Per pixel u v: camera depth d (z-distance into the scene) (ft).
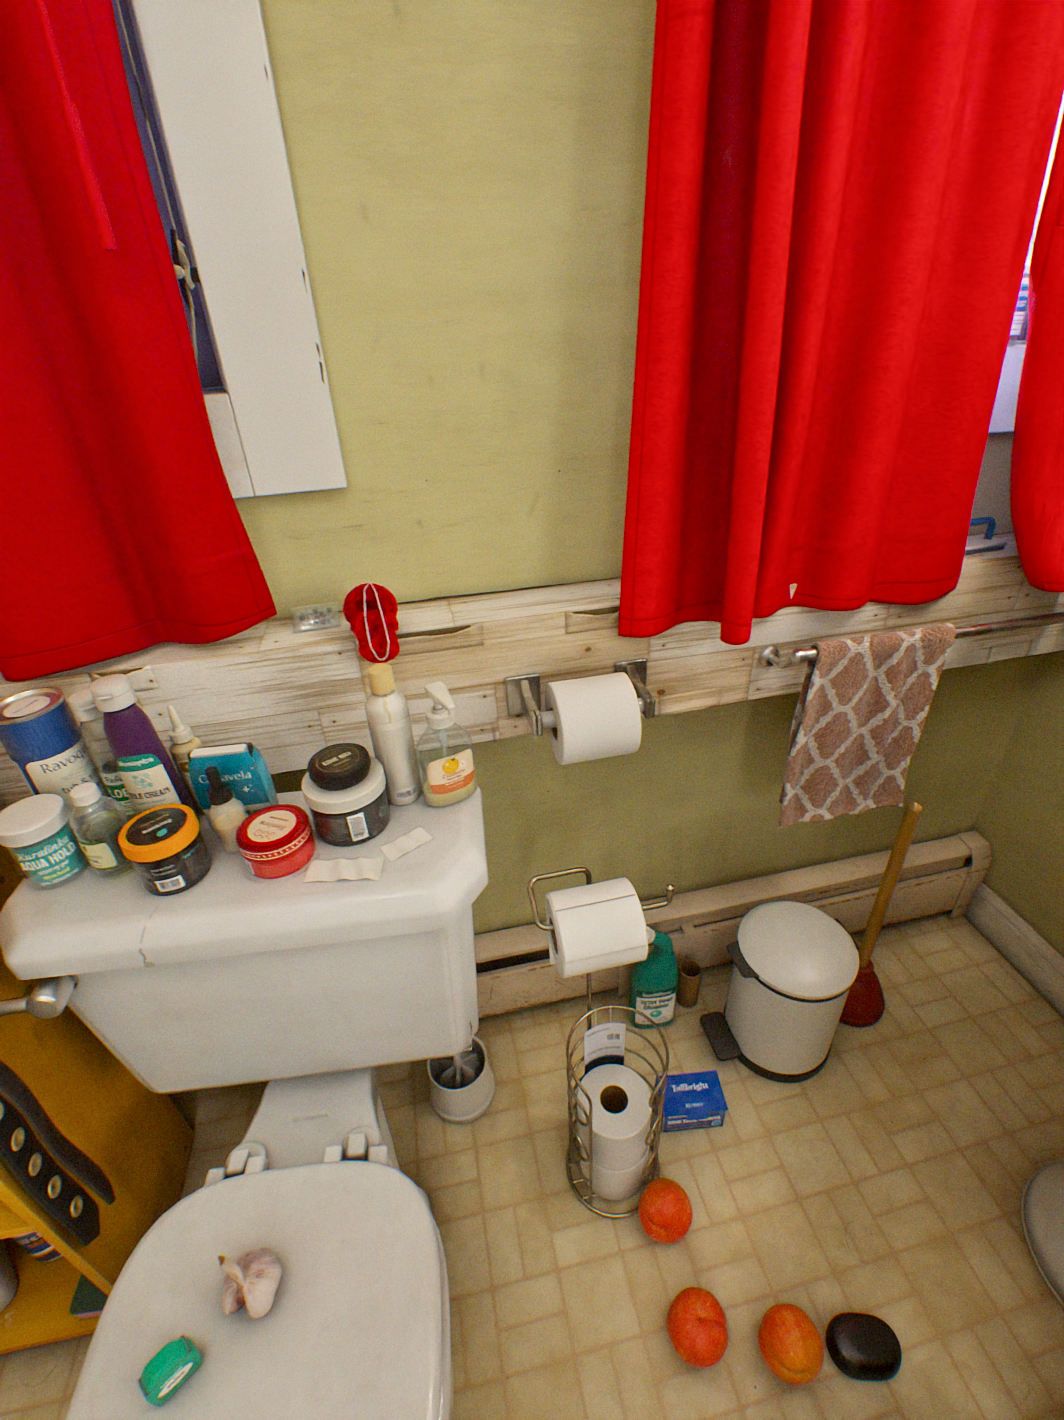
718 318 2.389
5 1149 2.208
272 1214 2.261
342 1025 2.546
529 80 2.118
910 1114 3.705
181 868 2.147
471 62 2.064
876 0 2.016
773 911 3.855
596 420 2.722
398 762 2.430
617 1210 3.374
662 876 4.257
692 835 4.121
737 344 2.405
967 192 2.335
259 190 2.067
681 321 2.259
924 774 4.308
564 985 4.272
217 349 2.266
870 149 2.212
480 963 4.291
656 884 4.285
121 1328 1.998
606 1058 3.386
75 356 2.071
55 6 1.604
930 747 4.187
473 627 2.713
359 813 2.290
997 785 4.473
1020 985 4.372
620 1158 3.143
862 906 4.550
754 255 2.099
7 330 1.942
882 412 2.506
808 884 4.385
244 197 2.068
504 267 2.376
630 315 2.546
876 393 2.480
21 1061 2.450
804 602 2.985
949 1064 3.940
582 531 2.955
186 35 1.848
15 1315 2.975
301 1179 2.360
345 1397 1.846
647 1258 3.189
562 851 3.948
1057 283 2.451
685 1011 4.345
